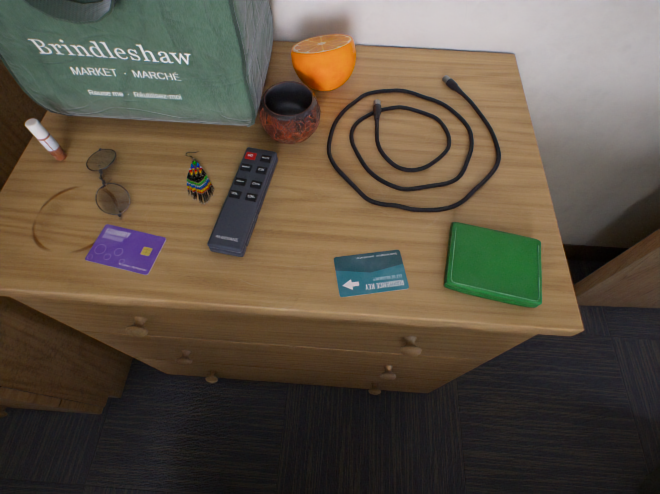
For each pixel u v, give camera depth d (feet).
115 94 1.714
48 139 1.703
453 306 1.499
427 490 3.320
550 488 3.340
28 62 1.605
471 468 3.403
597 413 3.631
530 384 3.747
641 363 3.858
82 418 3.548
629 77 2.341
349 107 1.991
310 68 1.843
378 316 1.481
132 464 3.380
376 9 2.087
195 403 3.622
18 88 2.271
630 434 3.550
